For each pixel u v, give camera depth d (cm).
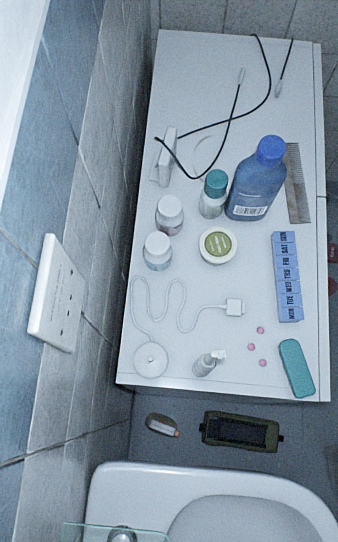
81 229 49.9
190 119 87.4
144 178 83.3
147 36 98.4
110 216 69.0
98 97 53.0
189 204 81.7
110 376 85.4
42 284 34.8
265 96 89.2
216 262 74.6
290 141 86.0
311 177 83.6
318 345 74.5
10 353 31.2
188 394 99.1
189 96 89.0
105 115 58.3
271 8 96.3
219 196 72.9
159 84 89.8
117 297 85.4
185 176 83.5
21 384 34.1
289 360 70.0
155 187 82.7
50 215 37.8
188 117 87.5
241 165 66.2
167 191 82.5
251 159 64.5
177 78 90.3
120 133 72.3
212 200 74.4
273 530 77.8
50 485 45.6
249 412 150.6
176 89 89.5
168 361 72.9
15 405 33.1
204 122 87.2
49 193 37.0
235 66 91.4
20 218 30.9
